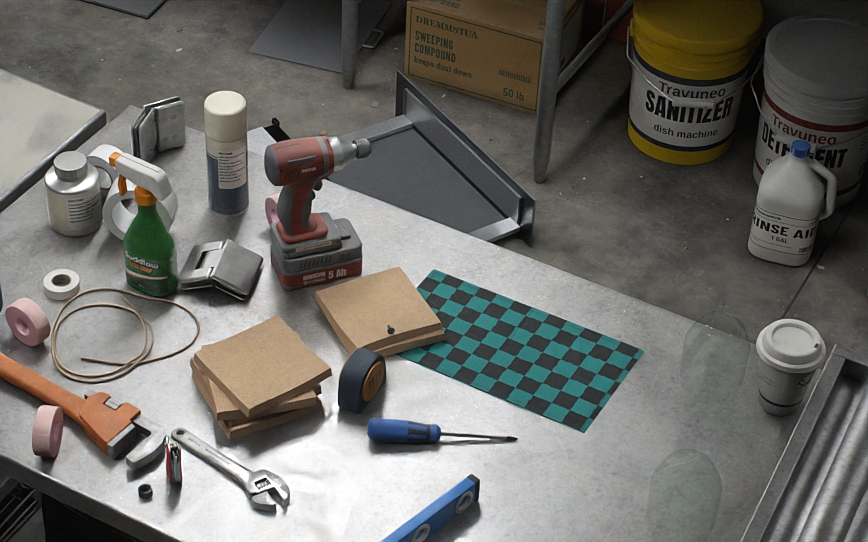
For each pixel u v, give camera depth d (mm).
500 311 2828
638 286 4289
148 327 2769
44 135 3151
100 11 5057
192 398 2661
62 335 2748
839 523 2292
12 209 2964
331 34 5011
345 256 2840
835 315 4242
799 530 2320
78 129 3167
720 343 2796
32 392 2634
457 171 4555
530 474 2577
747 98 4877
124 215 2920
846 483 2343
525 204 4328
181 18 5048
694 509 2540
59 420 2559
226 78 4844
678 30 4425
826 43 4411
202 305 2811
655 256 4373
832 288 4313
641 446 2627
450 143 4541
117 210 2904
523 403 2680
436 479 2562
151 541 2493
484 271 2899
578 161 4639
